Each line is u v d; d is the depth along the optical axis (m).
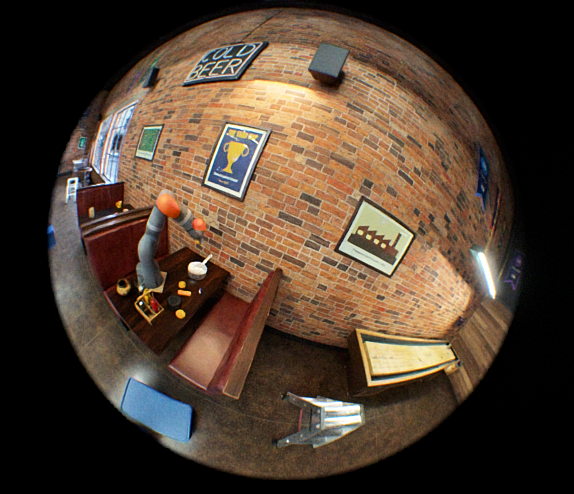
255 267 1.511
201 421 0.391
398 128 0.853
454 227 0.995
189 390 0.649
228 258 1.530
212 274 1.410
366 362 0.953
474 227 0.877
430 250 1.154
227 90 0.936
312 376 1.325
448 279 1.195
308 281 1.473
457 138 0.601
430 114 0.644
